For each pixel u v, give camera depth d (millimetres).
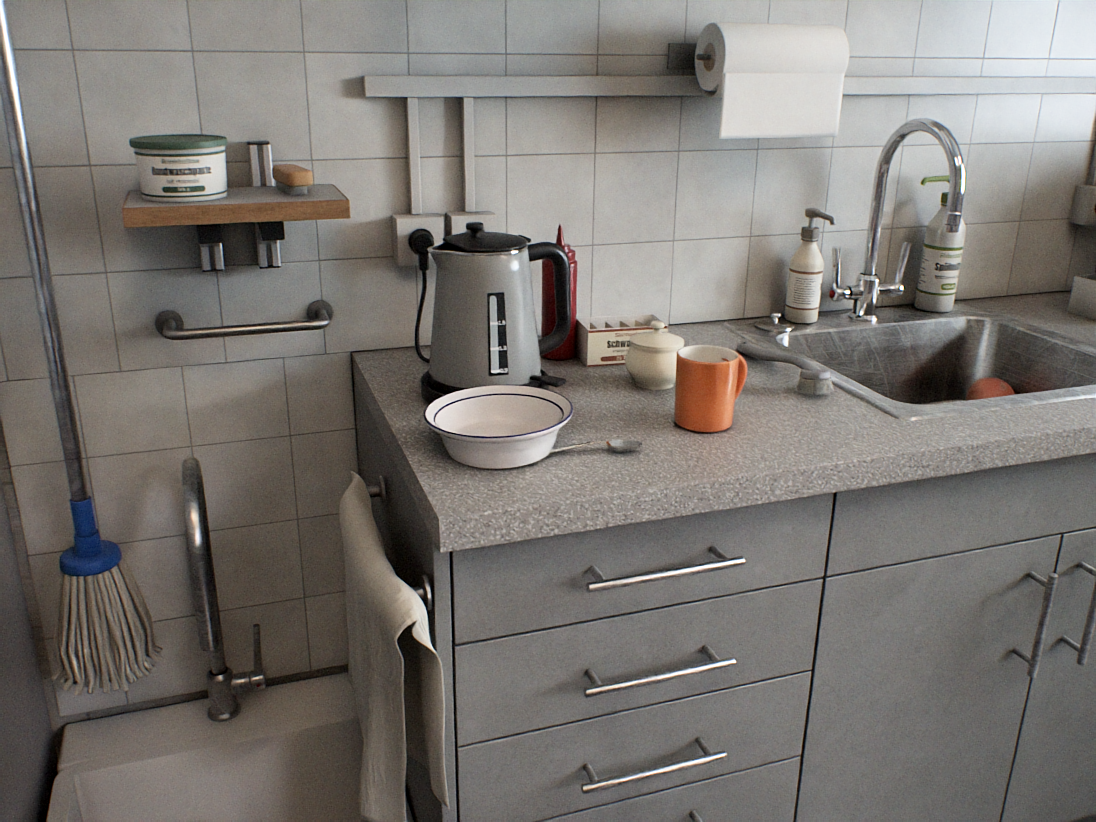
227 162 1410
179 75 1352
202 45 1349
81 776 1503
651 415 1316
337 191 1365
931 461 1224
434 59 1457
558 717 1215
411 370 1484
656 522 1165
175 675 1651
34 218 1259
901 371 1794
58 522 1502
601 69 1545
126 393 1471
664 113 1604
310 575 1672
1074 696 1547
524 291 1307
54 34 1288
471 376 1304
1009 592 1414
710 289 1743
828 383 1389
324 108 1429
